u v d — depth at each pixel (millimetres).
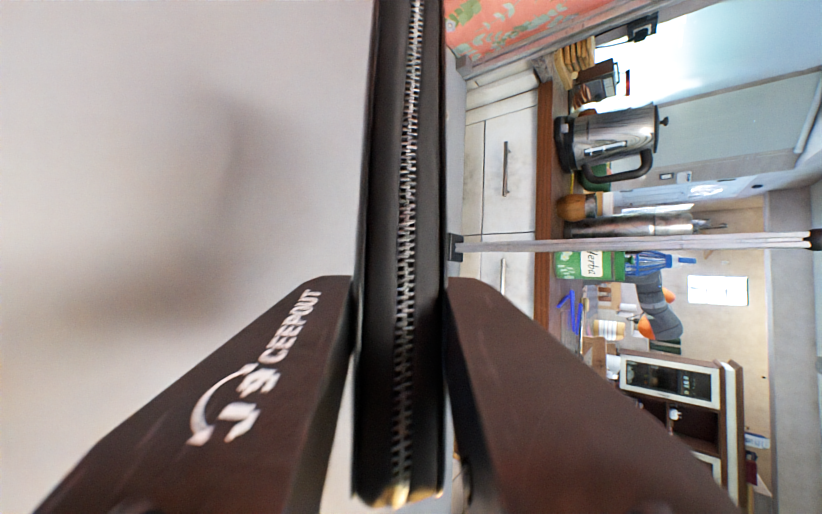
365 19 457
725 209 4326
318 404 59
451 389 83
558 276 873
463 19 600
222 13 300
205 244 288
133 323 246
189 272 277
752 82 2510
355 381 86
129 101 245
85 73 225
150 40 255
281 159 349
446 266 96
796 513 3145
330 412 70
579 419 55
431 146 102
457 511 2351
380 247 92
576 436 52
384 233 93
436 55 111
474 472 58
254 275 324
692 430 3803
